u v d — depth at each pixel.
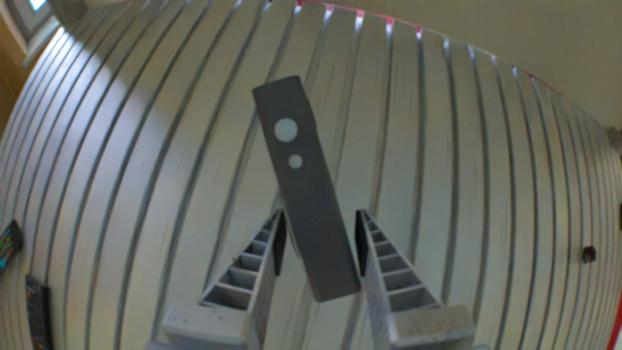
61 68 0.316
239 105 0.295
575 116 0.339
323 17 0.347
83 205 0.256
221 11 0.346
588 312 0.220
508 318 0.230
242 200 0.262
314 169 0.112
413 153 0.285
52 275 0.219
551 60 0.296
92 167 0.266
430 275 0.246
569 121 0.326
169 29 0.346
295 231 0.114
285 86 0.111
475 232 0.261
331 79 0.310
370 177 0.275
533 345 0.215
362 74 0.315
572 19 0.198
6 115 0.803
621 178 0.305
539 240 0.259
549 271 0.246
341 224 0.113
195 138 0.280
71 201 0.250
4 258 0.194
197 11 0.347
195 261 0.242
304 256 0.114
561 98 0.346
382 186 0.272
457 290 0.241
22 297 0.198
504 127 0.306
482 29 0.314
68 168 0.263
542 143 0.304
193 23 0.338
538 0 0.215
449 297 0.239
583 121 0.333
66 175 0.260
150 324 0.218
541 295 0.237
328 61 0.319
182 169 0.269
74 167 0.264
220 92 0.300
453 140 0.307
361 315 0.233
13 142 0.272
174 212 0.255
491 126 0.304
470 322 0.062
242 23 0.337
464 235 0.259
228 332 0.064
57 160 0.265
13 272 0.207
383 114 0.313
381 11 0.347
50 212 0.243
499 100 0.320
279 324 0.228
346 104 0.314
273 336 0.224
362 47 0.330
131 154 0.285
